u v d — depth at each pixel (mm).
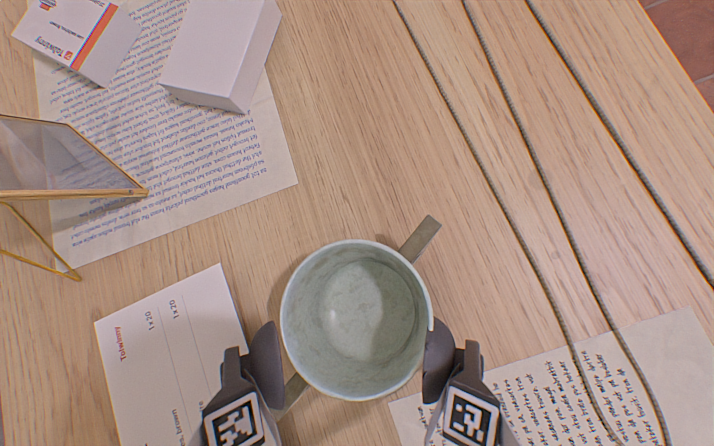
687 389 168
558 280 187
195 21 235
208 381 186
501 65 214
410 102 222
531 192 198
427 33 228
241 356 145
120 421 192
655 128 191
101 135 265
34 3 269
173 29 269
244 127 242
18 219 266
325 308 196
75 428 226
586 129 198
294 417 201
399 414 190
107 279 241
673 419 167
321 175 224
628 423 170
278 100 241
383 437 190
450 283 198
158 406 189
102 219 251
